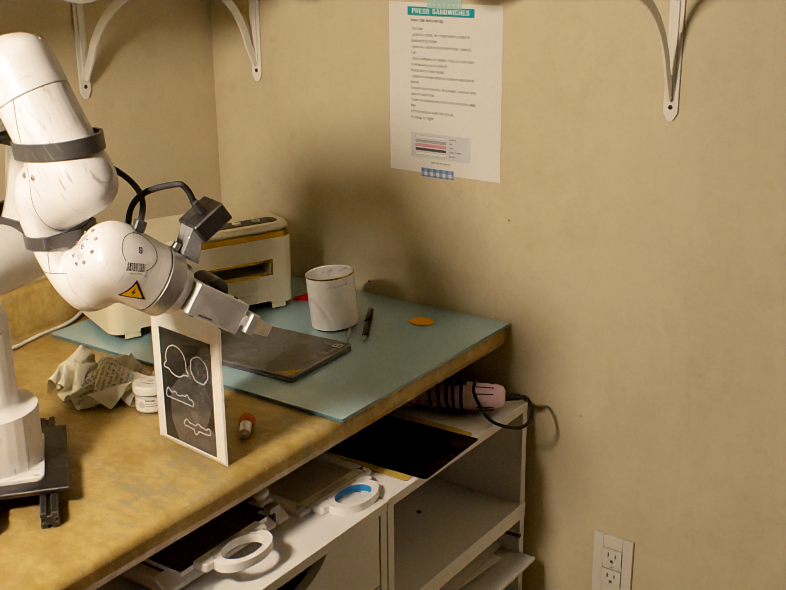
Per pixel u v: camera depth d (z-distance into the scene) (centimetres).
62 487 132.5
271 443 148.8
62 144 115.0
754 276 164.1
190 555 139.6
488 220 187.7
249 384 166.0
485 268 190.5
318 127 203.1
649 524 185.5
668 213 169.1
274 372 167.9
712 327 169.9
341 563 151.9
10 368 133.8
